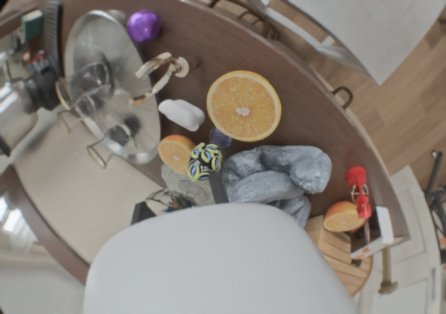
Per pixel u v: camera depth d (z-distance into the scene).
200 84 0.186
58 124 0.347
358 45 0.159
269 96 0.132
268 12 0.528
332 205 0.237
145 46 0.163
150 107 0.235
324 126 0.168
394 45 0.119
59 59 0.199
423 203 0.527
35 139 0.266
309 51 0.692
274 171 0.199
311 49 0.679
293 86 0.151
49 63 0.192
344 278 0.266
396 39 0.109
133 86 0.214
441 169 0.578
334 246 0.271
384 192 0.189
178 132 0.261
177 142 0.218
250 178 0.193
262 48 0.134
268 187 0.178
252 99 0.139
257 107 0.143
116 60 0.184
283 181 0.186
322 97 0.146
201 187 0.362
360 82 0.673
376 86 0.631
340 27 0.153
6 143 0.111
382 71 0.164
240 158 0.214
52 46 0.162
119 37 0.153
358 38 0.151
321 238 0.246
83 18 0.112
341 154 0.183
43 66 0.169
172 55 0.099
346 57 0.275
